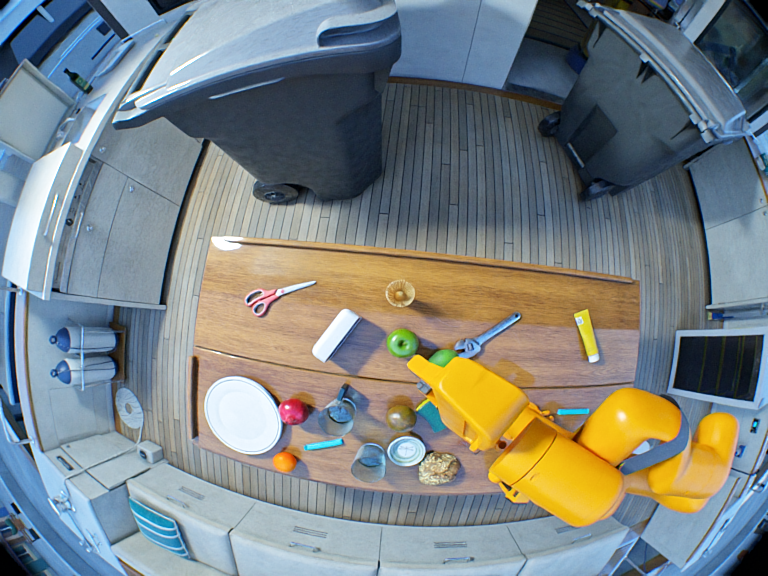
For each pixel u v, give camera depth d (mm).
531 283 726
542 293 720
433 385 214
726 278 1079
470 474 643
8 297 1158
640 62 571
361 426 685
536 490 179
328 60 511
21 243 570
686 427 149
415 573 776
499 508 1212
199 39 480
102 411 1308
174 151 1355
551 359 685
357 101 735
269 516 1117
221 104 643
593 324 693
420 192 1537
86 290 889
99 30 1327
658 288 1360
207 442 690
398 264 754
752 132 621
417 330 721
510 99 1628
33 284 570
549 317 707
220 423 682
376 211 1532
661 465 176
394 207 1530
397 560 879
